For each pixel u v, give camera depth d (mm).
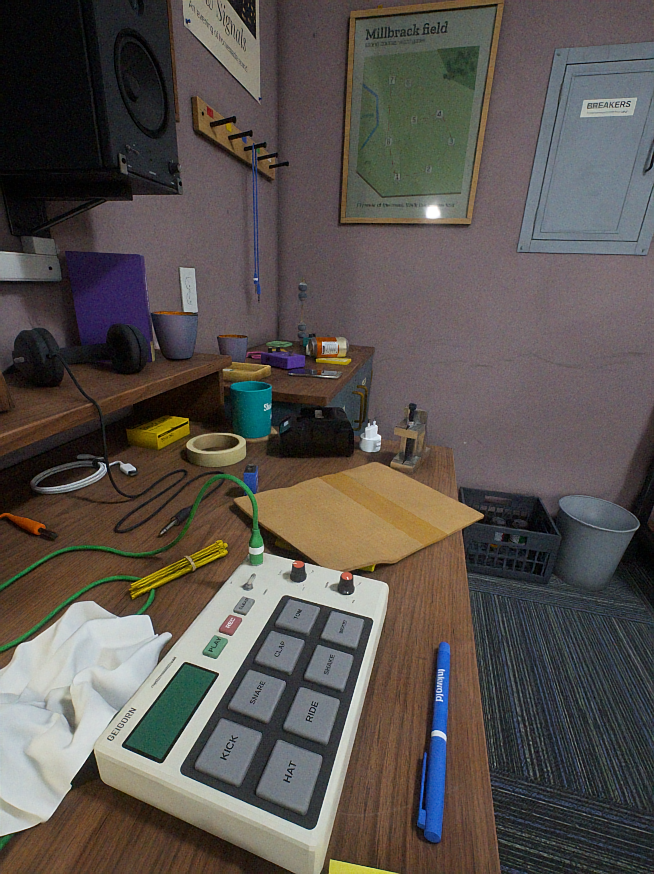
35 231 647
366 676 293
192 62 997
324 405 913
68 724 269
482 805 252
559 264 1459
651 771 955
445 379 1692
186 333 759
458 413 1727
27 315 668
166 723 251
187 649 302
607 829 848
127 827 235
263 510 539
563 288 1481
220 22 1086
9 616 375
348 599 356
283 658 293
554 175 1373
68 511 542
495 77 1327
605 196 1359
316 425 715
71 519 525
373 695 316
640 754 989
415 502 592
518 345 1581
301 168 1554
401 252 1569
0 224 610
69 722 280
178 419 807
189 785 222
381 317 1669
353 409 1332
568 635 1322
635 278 1419
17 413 462
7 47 494
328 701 264
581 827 850
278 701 266
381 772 267
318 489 611
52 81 495
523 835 833
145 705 262
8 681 307
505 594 1489
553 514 1777
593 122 1303
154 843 229
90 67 483
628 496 1674
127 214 853
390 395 1771
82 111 499
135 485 615
